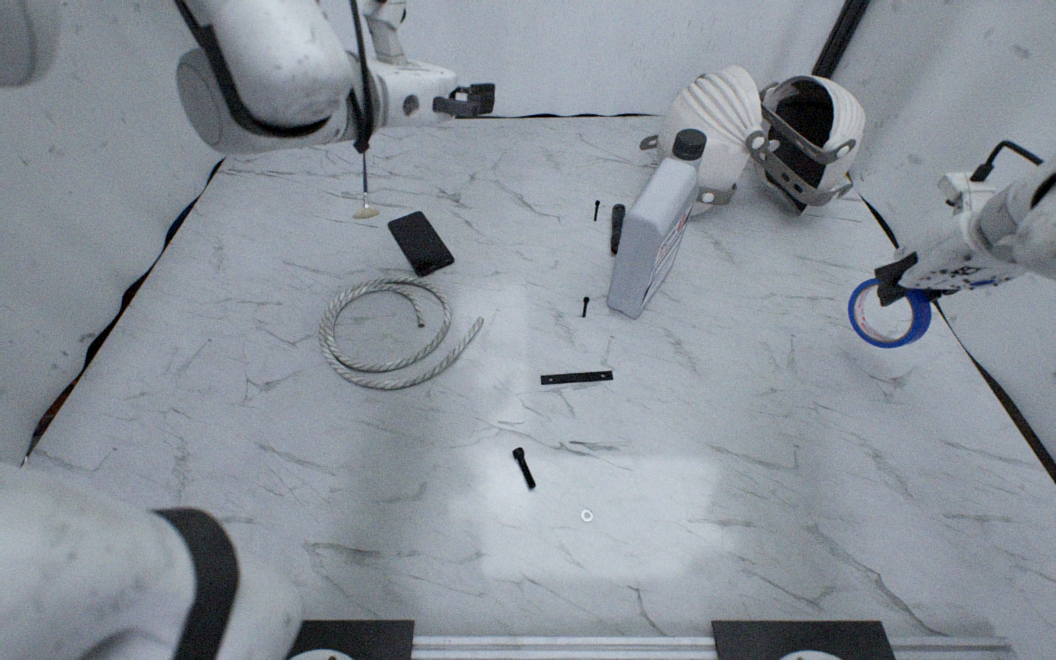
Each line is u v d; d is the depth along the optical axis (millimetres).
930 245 472
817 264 811
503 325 743
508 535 555
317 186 968
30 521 166
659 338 723
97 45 735
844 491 579
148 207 848
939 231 462
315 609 513
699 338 722
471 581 527
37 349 644
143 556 192
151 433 642
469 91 484
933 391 660
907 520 558
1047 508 563
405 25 959
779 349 707
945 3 739
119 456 623
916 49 796
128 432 644
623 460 608
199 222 906
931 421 633
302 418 652
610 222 886
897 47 839
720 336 723
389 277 794
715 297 770
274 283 806
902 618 499
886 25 863
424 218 888
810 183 864
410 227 873
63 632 171
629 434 629
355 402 665
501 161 1010
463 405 660
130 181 810
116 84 768
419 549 548
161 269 831
